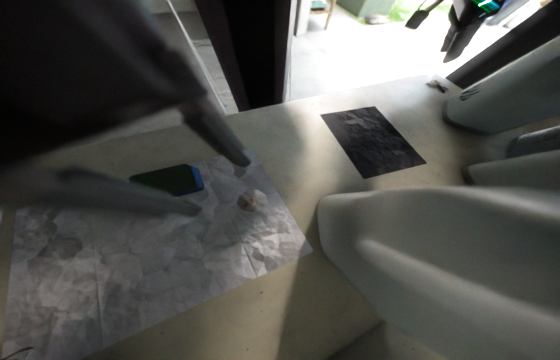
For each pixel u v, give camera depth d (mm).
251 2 252
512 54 366
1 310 146
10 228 176
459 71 455
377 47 1854
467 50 1993
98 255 170
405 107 321
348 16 2193
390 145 272
